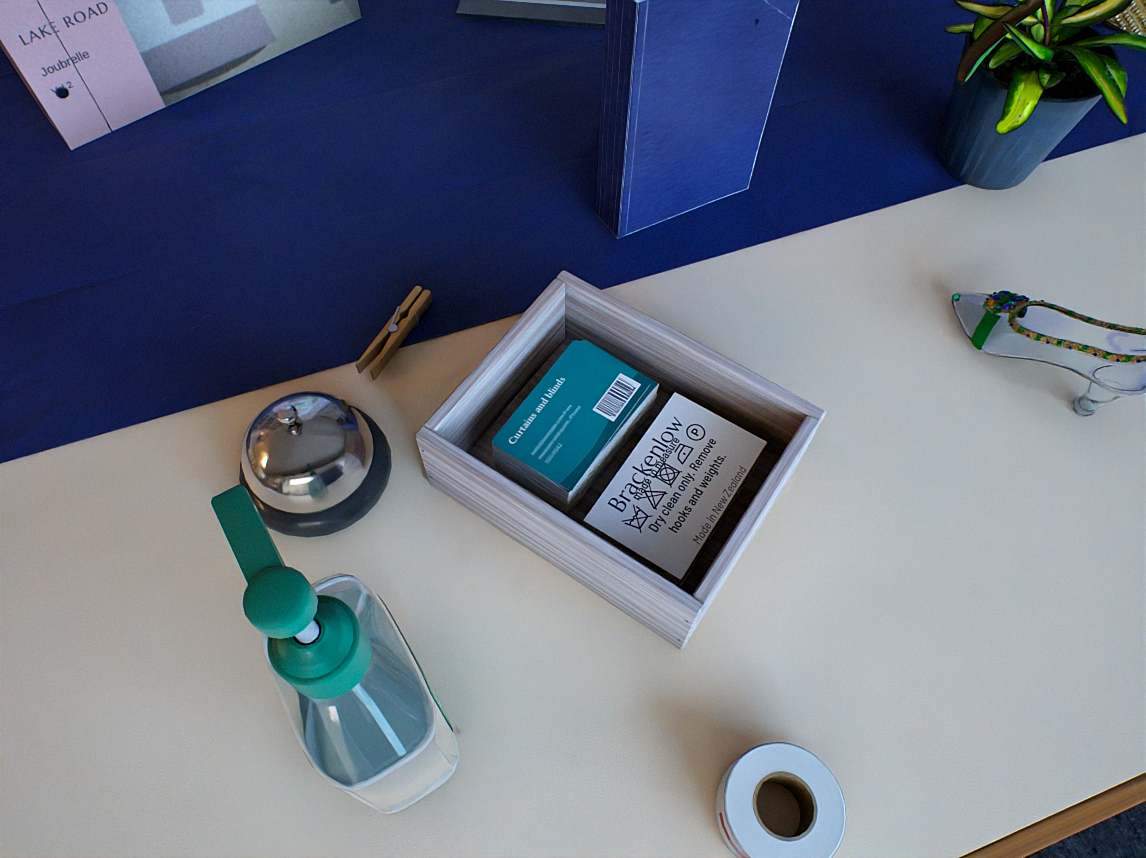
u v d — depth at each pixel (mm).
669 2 451
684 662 448
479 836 405
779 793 416
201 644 451
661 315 564
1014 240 599
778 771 420
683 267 585
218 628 455
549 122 656
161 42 624
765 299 571
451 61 692
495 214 607
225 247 589
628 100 494
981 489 500
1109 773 421
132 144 640
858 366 544
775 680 443
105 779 417
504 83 678
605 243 593
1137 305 570
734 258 589
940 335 557
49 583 467
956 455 512
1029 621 460
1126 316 566
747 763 398
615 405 479
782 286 577
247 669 444
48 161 631
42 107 619
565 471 458
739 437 476
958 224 607
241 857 400
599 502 456
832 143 646
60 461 505
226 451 510
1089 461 510
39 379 533
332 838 404
